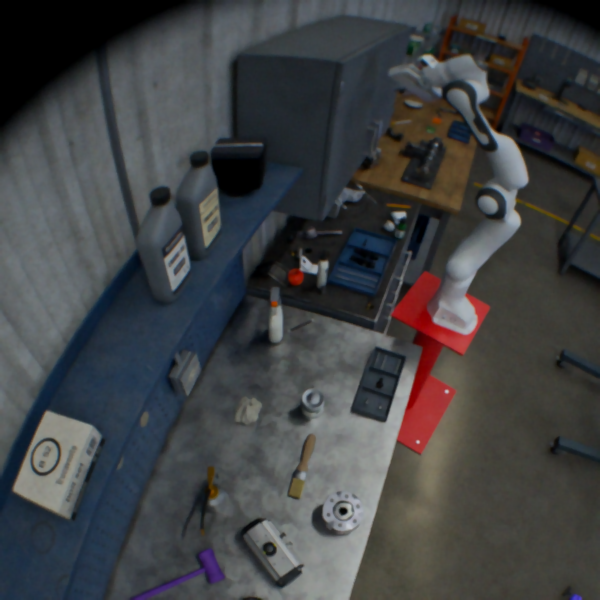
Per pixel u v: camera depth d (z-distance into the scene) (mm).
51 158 462
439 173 2199
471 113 947
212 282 864
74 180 544
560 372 2894
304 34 872
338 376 1580
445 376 2728
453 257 1480
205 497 1189
